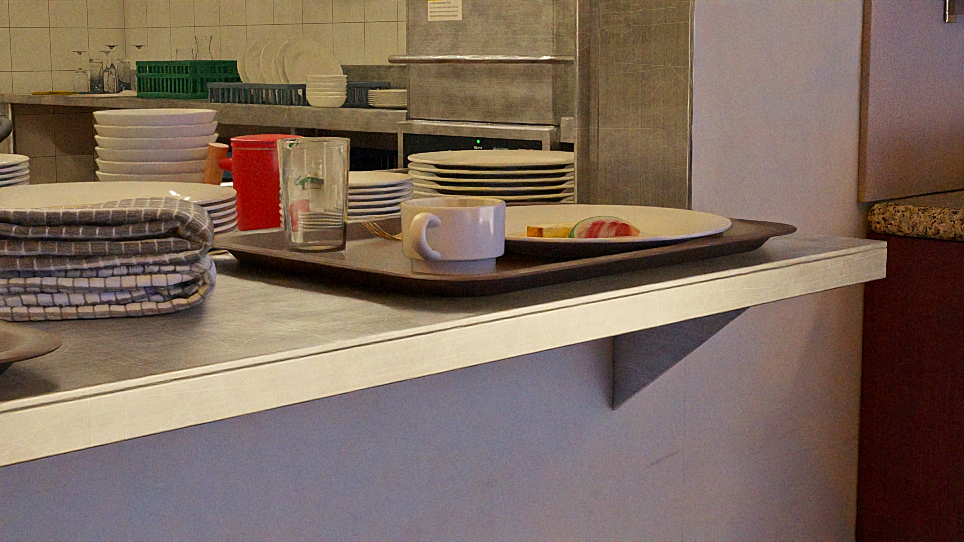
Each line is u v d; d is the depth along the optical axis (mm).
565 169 1729
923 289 1775
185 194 1498
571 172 1842
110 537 1104
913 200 1825
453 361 1003
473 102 4441
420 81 4599
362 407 1269
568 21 4202
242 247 1220
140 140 1738
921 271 1775
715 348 1627
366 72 5856
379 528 1297
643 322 1146
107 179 1766
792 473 1764
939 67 1891
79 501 1082
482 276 1058
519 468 1419
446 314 1019
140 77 6080
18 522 1049
